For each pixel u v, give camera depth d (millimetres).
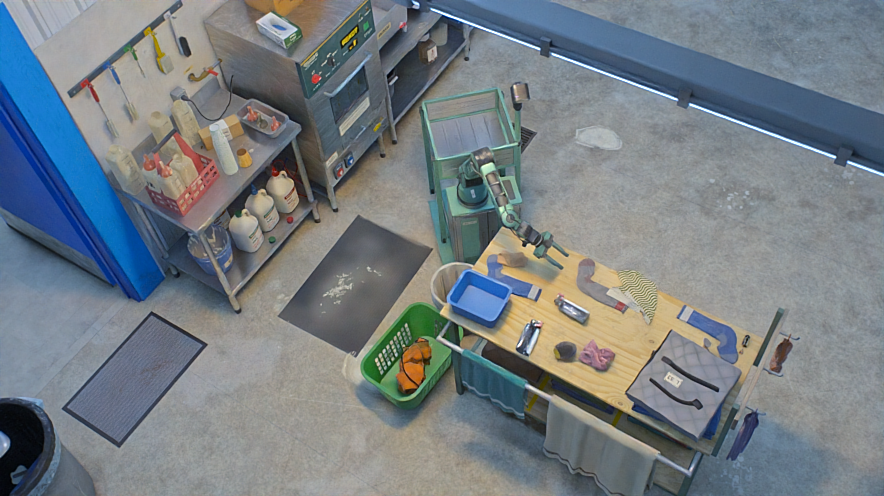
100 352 5181
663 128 6012
